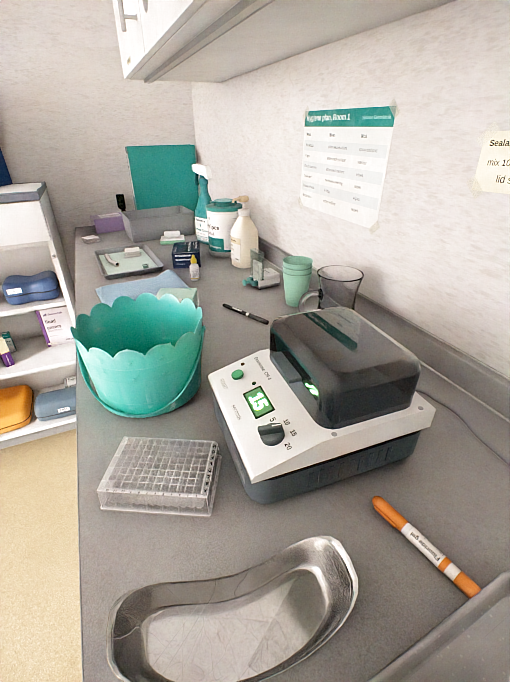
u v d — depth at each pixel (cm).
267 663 27.5
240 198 99.9
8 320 164.8
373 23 55.9
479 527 36.9
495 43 43.0
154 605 30.4
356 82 65.4
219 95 125.3
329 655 27.9
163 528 37.3
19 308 136.5
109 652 25.5
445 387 57.3
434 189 55.6
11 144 135.9
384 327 70.4
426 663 27.2
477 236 50.9
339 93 70.2
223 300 87.7
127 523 37.8
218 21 52.8
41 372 183.1
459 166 51.0
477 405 53.4
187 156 154.0
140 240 135.1
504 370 51.4
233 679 26.6
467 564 33.7
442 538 36.0
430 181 55.9
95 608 30.9
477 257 51.6
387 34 56.9
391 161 62.1
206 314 81.1
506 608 30.3
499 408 51.3
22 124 134.4
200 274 103.8
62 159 144.9
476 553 34.6
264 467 35.7
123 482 42.3
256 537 36.4
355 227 74.7
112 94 141.4
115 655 25.5
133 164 147.1
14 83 127.9
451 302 57.3
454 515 38.1
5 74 125.7
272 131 97.3
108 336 59.5
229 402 44.5
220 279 100.1
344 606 28.6
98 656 27.9
